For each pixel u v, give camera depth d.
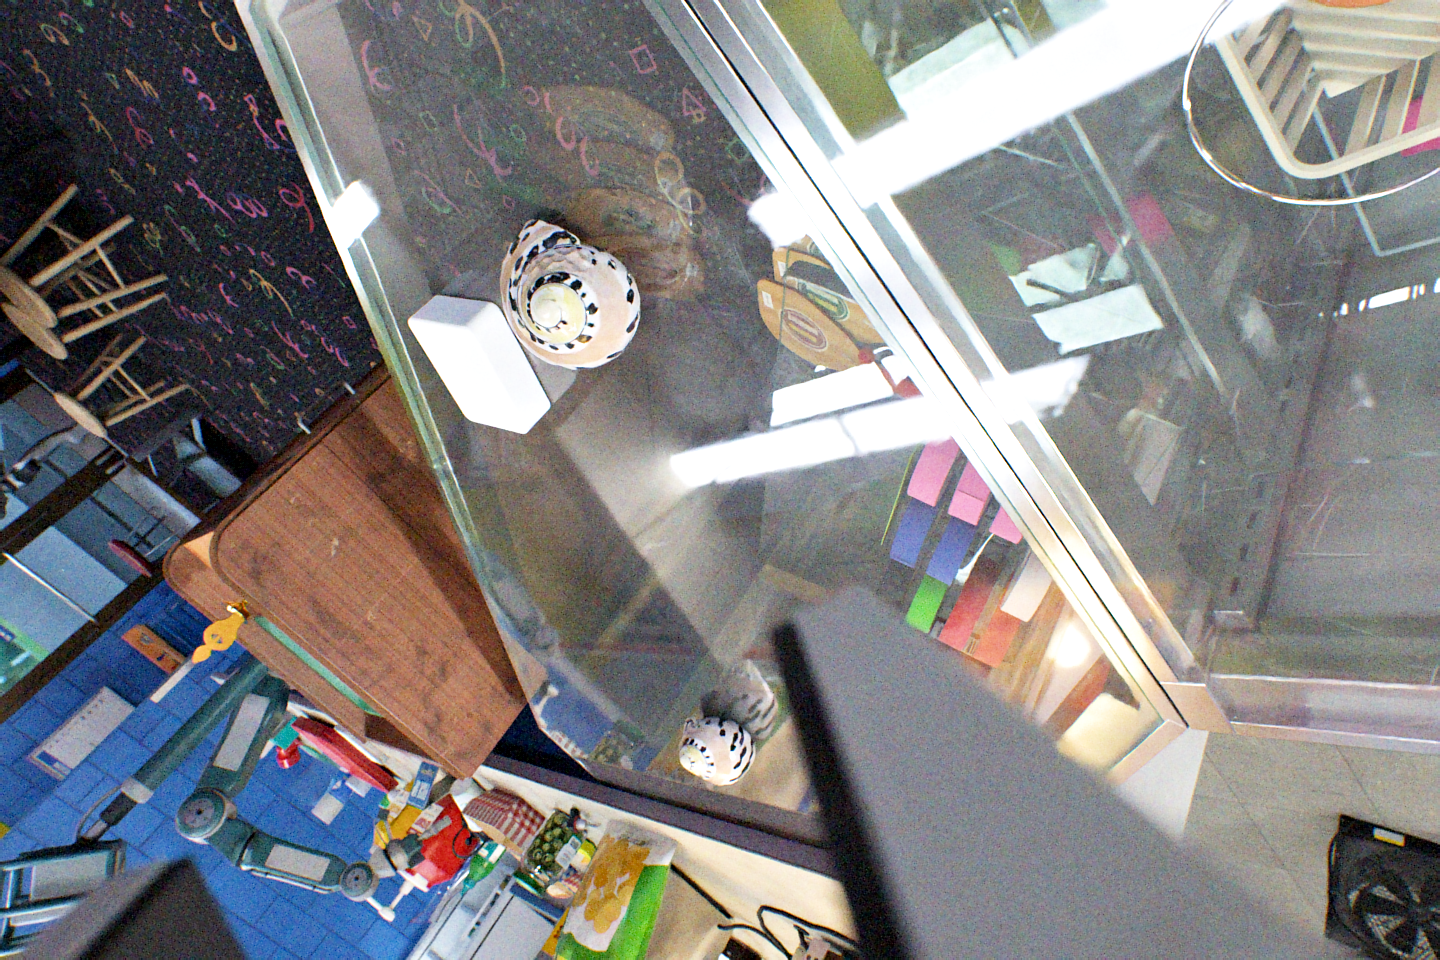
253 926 5.168
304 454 1.388
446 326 0.575
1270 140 0.353
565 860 1.609
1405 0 0.347
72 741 6.350
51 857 1.585
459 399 0.641
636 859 1.309
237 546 1.305
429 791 2.021
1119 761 0.577
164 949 0.054
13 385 6.460
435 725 1.446
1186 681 0.485
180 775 5.051
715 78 0.367
